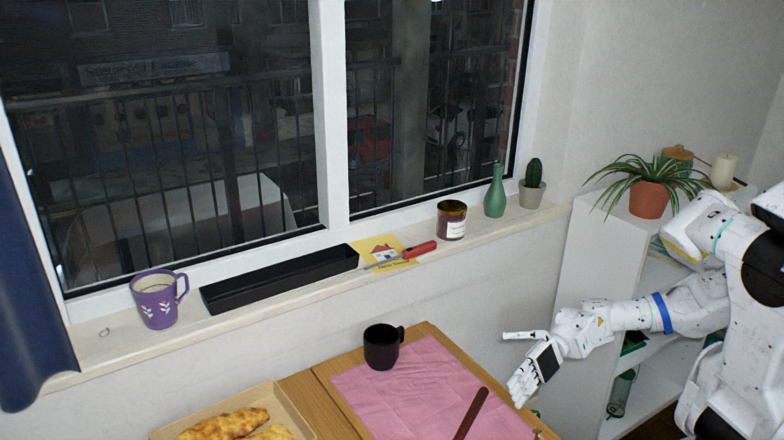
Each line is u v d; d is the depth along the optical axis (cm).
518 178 180.2
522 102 169.6
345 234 149.8
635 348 194.0
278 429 117.1
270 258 139.6
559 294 192.3
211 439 114.8
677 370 228.0
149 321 115.4
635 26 162.0
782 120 228.5
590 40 153.7
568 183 174.3
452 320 169.3
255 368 134.1
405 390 132.4
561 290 191.0
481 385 134.3
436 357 142.8
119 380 115.3
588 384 190.9
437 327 166.6
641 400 221.4
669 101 187.4
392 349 134.6
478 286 169.7
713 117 208.1
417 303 157.3
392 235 155.3
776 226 95.4
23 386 93.4
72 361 101.5
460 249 153.0
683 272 185.3
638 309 137.2
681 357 224.9
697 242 114.5
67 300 117.5
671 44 175.3
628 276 166.1
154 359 117.9
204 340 119.1
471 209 171.1
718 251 109.1
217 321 120.3
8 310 90.2
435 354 143.8
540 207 173.2
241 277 129.7
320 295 131.7
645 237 158.0
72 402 111.5
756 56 207.7
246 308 124.6
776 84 225.7
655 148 194.3
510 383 122.4
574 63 156.9
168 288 113.1
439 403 128.9
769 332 102.4
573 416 201.1
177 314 119.2
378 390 132.1
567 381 199.4
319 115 134.3
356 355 143.0
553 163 172.3
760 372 106.6
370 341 141.5
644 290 175.5
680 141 201.7
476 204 174.0
